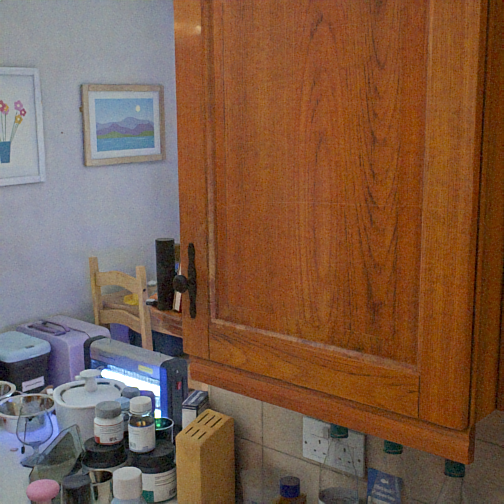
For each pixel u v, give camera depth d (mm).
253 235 1183
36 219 4160
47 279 4259
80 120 4297
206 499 1651
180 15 1207
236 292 1225
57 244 4281
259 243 1178
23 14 3955
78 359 3836
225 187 1205
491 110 950
